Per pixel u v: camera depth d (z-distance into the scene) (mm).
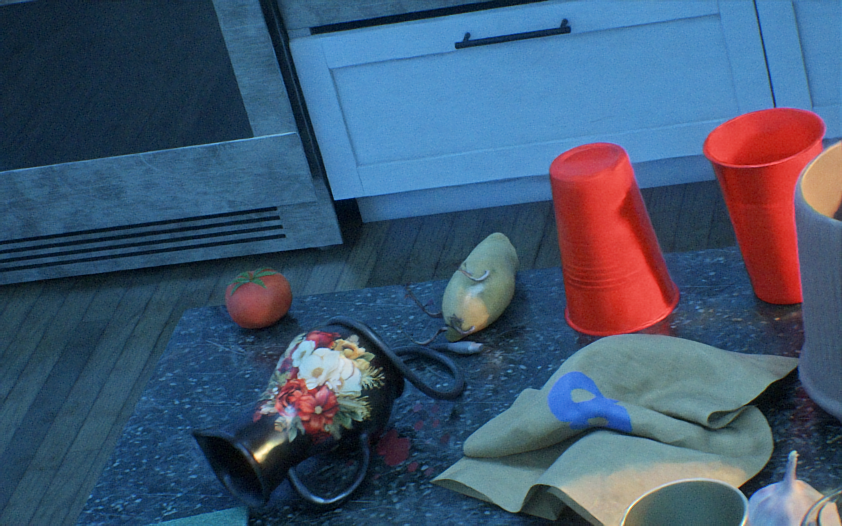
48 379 4107
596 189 1940
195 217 4258
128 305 4267
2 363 4195
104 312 4266
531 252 4081
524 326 2035
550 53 3966
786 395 1853
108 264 4345
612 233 1955
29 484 3829
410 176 4124
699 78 3937
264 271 2132
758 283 1963
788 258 1934
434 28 3974
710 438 1787
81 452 3875
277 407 1875
